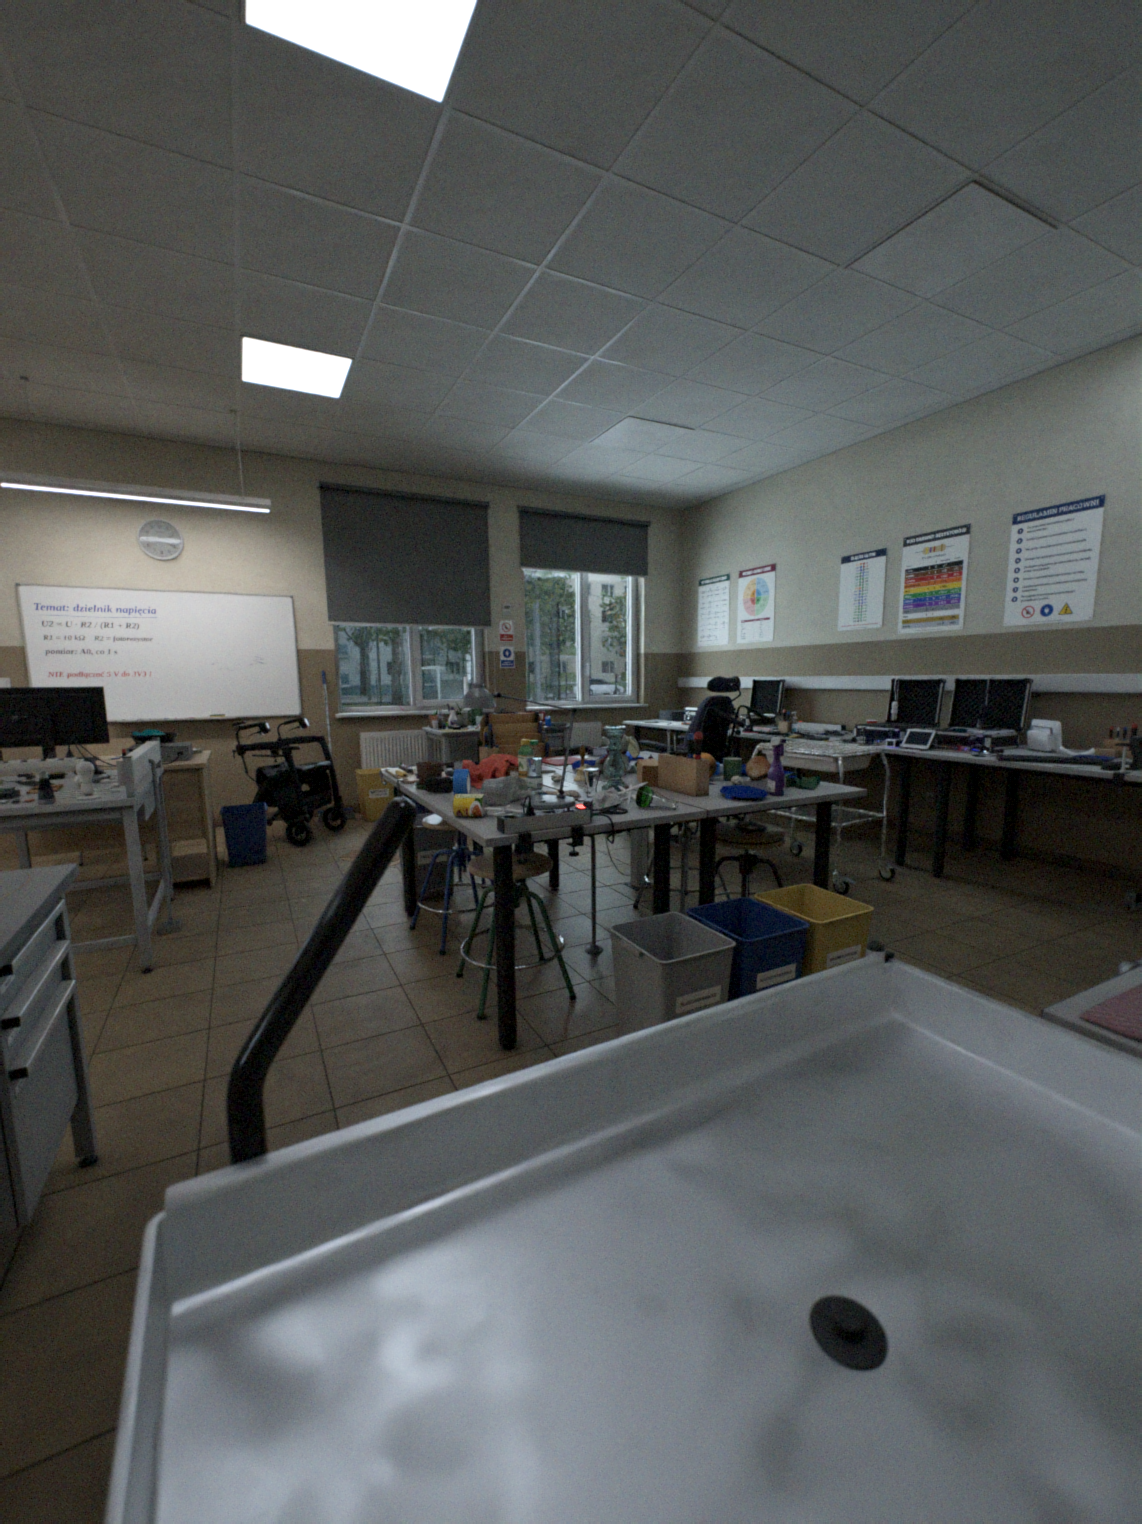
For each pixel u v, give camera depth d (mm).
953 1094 770
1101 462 3670
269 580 5285
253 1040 552
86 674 4793
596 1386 457
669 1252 563
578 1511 389
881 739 4352
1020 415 4022
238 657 5239
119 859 4380
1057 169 2330
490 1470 409
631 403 4285
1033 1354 475
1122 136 2189
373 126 2119
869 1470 407
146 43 1836
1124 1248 562
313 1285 535
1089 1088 734
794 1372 465
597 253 2765
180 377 3854
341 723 5684
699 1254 560
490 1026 2231
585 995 2441
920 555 4668
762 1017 821
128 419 4462
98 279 2909
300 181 2349
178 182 2348
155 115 2070
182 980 2597
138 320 3242
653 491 6325
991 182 2385
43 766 3305
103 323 3261
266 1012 558
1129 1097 701
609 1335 492
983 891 3560
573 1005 2368
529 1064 2009
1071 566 3836
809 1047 865
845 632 5300
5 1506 943
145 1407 403
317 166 2282
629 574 6815
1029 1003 2349
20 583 4552
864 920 2139
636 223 2585
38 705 3439
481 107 2053
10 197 2412
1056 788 4003
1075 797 3915
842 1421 434
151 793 3312
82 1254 1357
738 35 1828
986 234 2660
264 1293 529
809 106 2061
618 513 6692
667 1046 748
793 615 5779
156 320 3243
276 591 5319
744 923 2275
